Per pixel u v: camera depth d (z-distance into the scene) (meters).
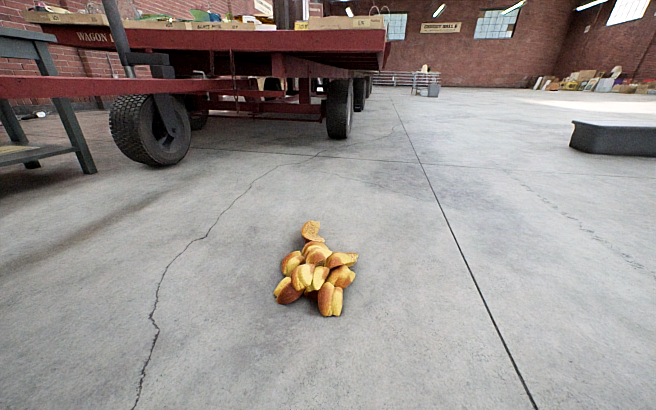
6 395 0.506
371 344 0.600
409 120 3.816
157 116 1.670
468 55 19.121
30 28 3.263
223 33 1.662
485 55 18.949
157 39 1.752
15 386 0.520
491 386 0.527
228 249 0.915
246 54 2.059
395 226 1.080
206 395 0.500
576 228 1.097
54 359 0.564
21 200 1.228
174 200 1.258
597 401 0.515
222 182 1.480
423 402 0.497
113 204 1.208
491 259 0.894
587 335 0.641
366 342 0.604
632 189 1.504
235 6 7.187
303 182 1.503
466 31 18.591
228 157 1.927
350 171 1.695
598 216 1.199
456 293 0.748
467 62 19.302
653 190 1.496
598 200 1.359
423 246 0.955
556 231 1.071
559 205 1.296
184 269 0.817
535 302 0.727
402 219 1.134
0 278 0.778
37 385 0.521
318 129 3.010
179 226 1.045
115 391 0.508
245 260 0.862
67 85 0.987
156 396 0.499
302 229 0.996
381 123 3.505
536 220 1.151
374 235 1.015
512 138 2.772
